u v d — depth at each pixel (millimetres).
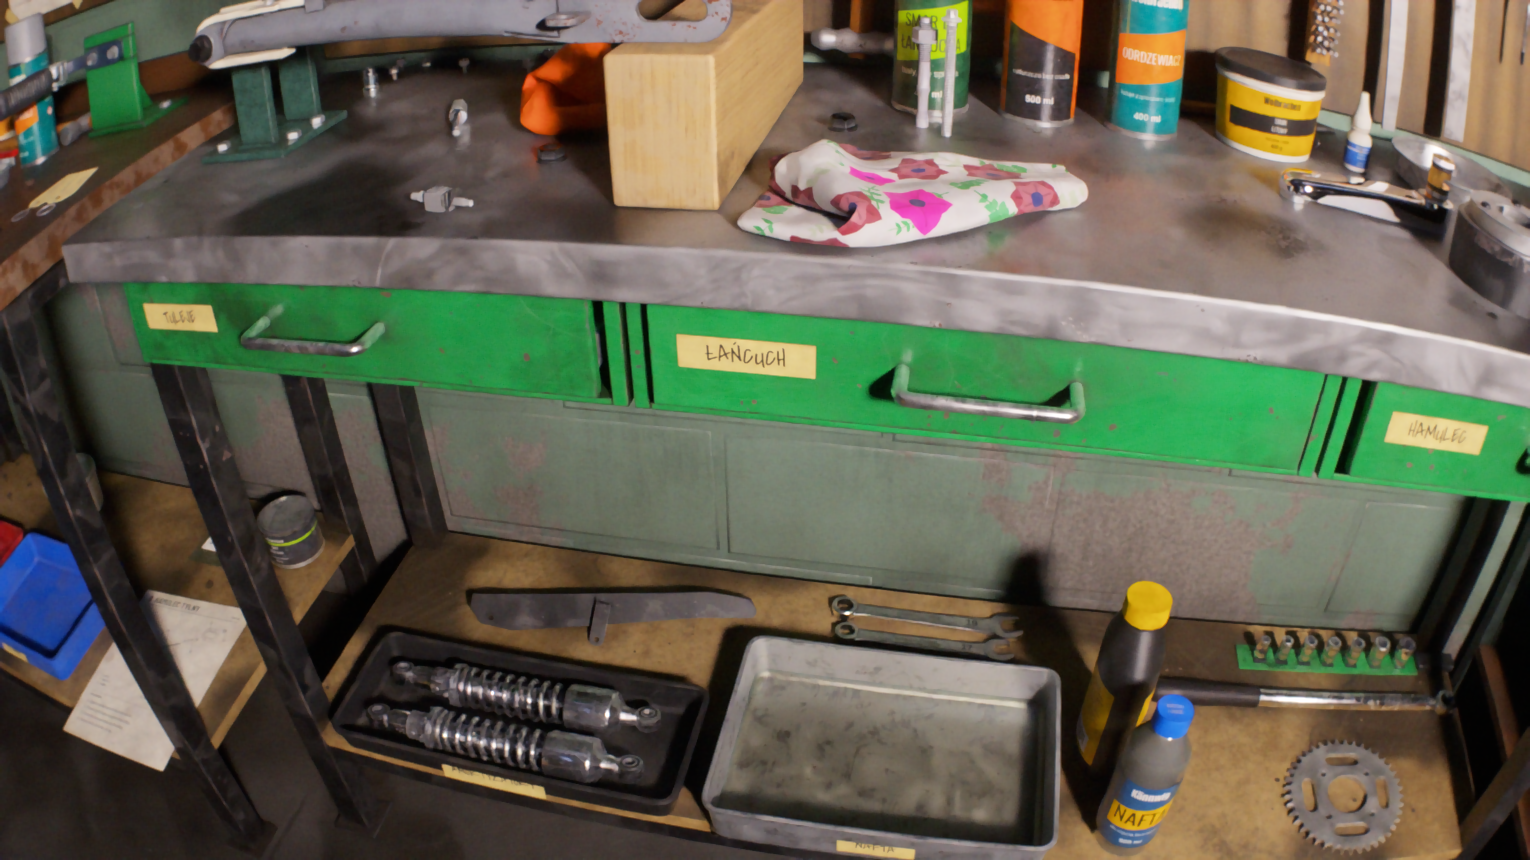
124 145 887
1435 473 606
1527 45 726
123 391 1435
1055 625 1241
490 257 624
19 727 1257
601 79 754
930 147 743
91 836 1114
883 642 1219
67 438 811
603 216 638
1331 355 546
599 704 1079
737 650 1220
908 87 803
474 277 635
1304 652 1144
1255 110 740
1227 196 681
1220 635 1210
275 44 679
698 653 1216
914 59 787
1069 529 1225
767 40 721
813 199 608
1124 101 772
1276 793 999
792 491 1274
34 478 1506
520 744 1036
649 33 611
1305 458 638
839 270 585
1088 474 1175
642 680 1129
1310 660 1156
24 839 1070
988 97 863
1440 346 522
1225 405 617
